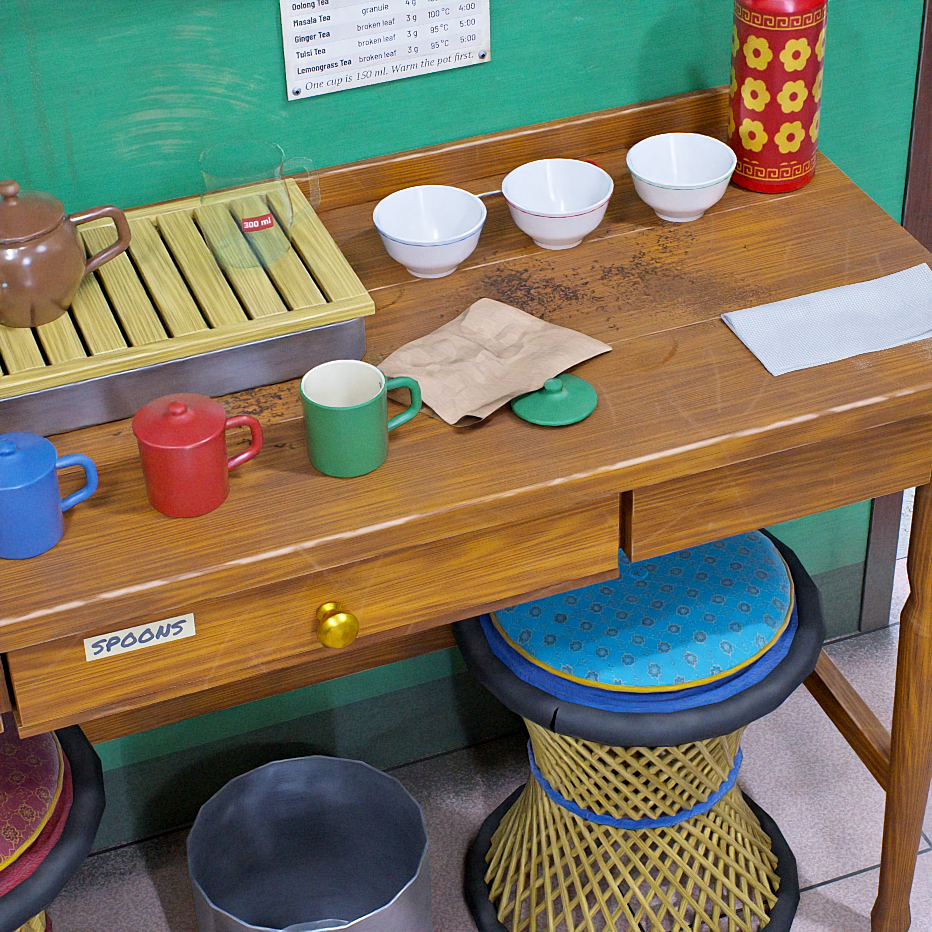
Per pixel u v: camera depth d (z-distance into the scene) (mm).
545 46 2033
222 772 2405
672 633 2002
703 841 2174
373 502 1672
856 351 1813
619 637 2001
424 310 1889
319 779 2181
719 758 2122
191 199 1931
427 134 2041
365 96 1994
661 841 2152
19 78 1863
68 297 1762
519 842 2262
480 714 2500
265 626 1699
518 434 1738
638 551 1803
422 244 1881
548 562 1769
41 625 1586
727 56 2113
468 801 2443
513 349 1828
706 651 1988
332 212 2028
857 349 1815
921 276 1898
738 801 2245
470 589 1755
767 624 2018
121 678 1675
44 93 1879
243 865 2210
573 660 1991
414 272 1931
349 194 2028
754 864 2257
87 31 1861
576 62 2055
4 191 1723
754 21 1934
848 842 2376
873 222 1986
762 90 1968
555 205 1998
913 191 2286
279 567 1636
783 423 1742
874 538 2564
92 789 1915
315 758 2165
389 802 2158
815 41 1948
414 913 2058
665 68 2095
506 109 2056
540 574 1774
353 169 2014
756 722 2531
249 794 2162
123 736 2251
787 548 2155
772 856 2308
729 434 1730
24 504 1597
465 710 2488
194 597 1623
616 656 1985
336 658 2297
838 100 2192
